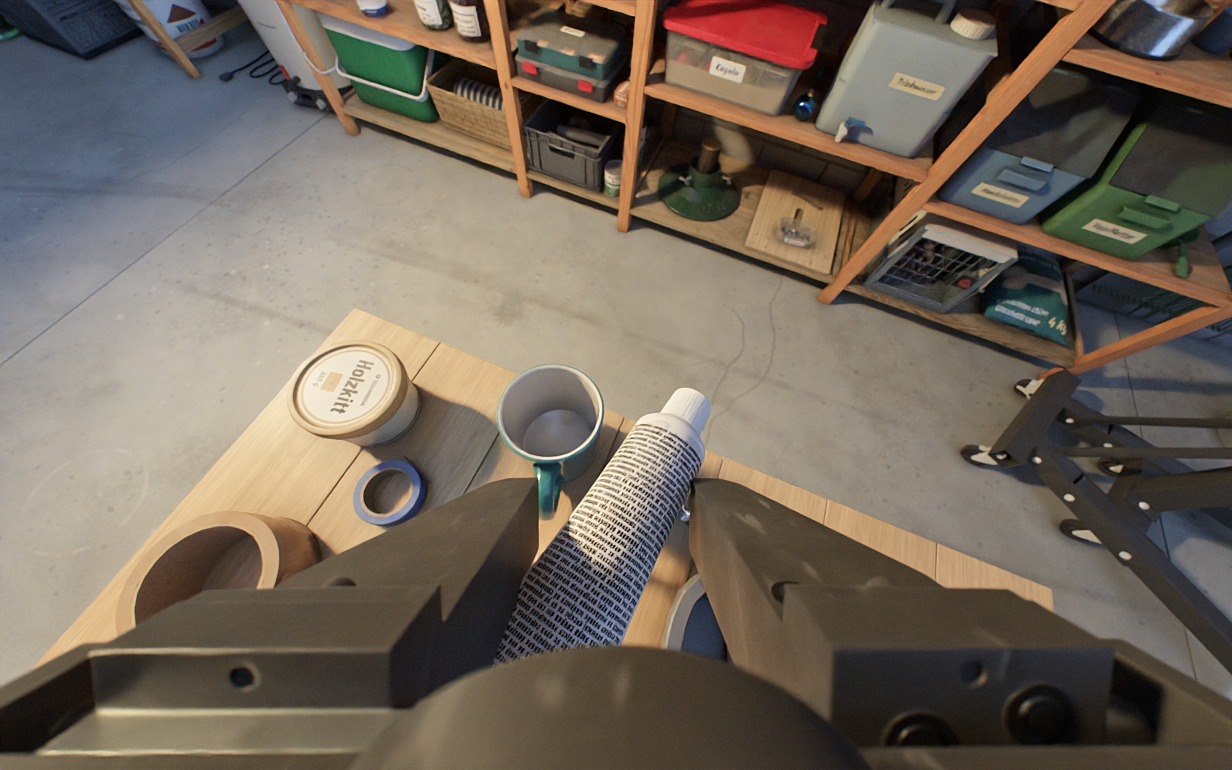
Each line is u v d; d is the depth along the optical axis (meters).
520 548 0.104
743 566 0.075
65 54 1.740
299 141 1.624
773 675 0.061
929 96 0.902
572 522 0.113
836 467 1.204
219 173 1.513
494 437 0.368
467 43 1.204
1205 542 1.197
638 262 1.493
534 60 1.149
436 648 0.055
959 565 0.353
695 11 0.990
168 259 1.328
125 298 1.253
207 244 1.367
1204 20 0.700
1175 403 1.414
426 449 0.358
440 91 1.408
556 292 1.401
